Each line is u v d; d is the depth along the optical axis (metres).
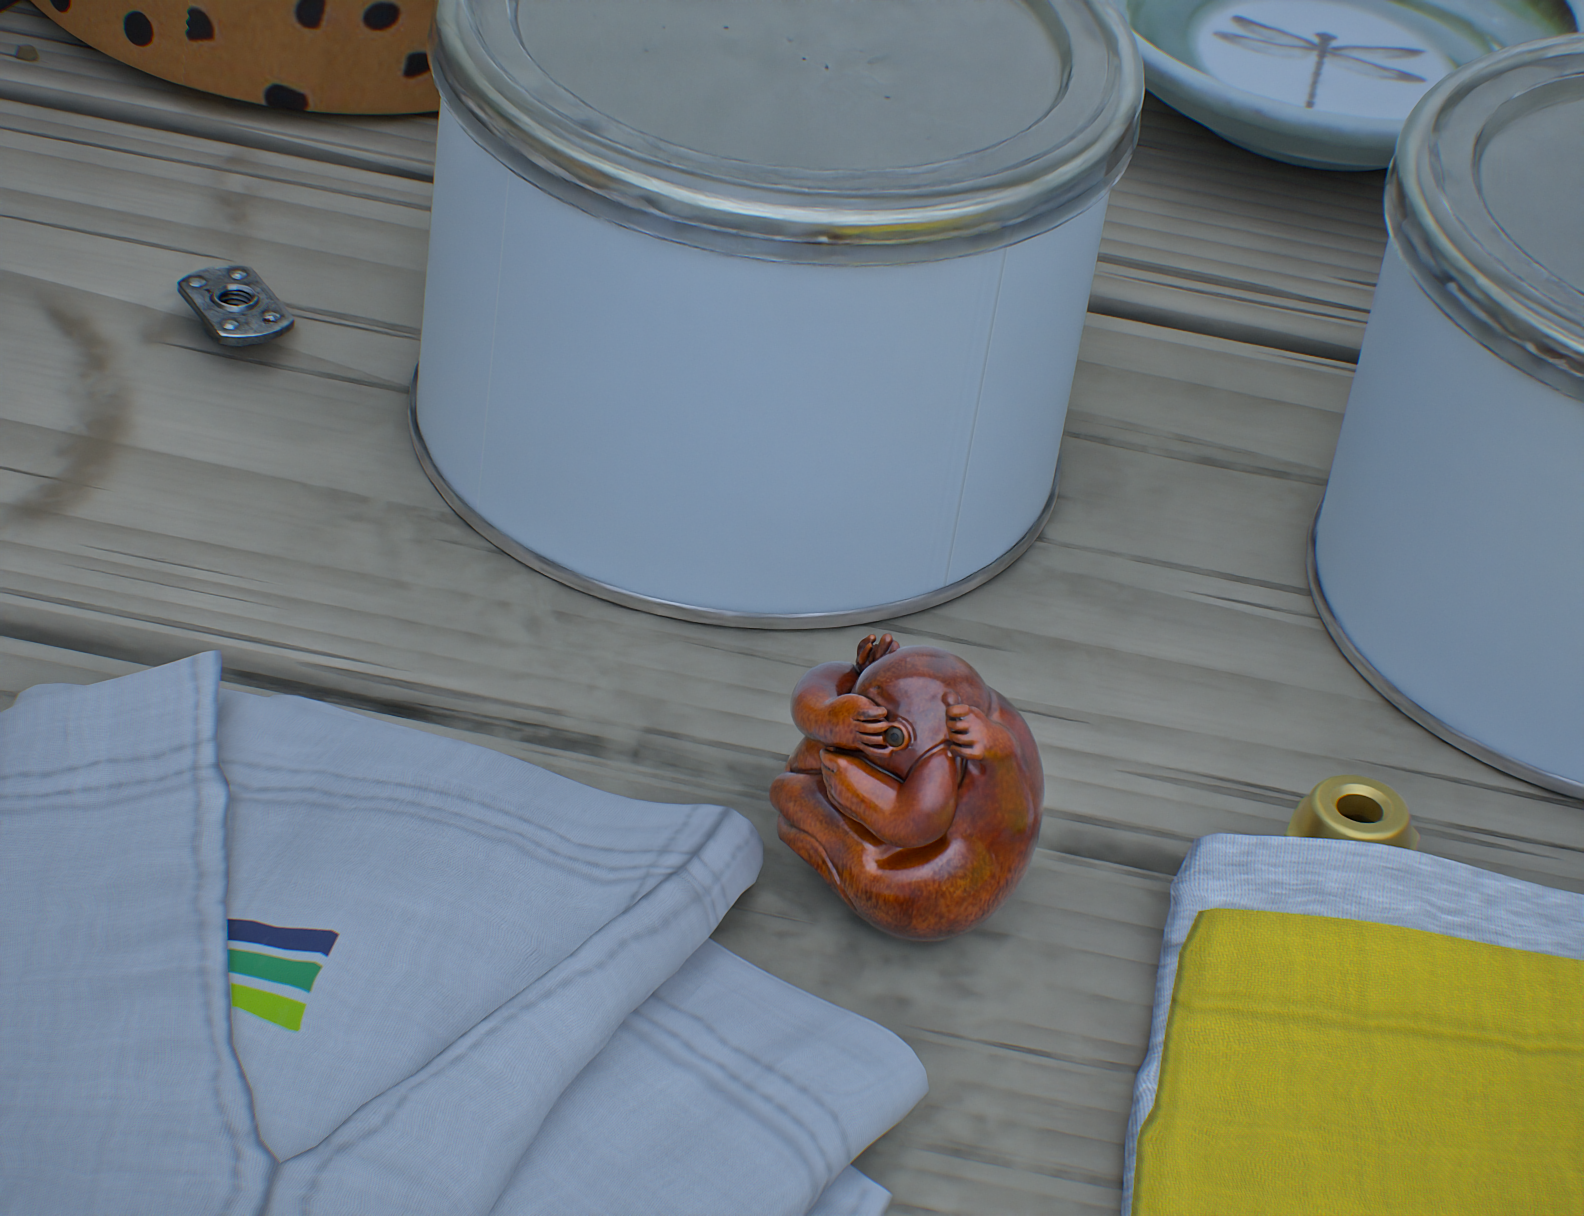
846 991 0.542
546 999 0.501
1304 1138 0.519
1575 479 0.566
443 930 0.513
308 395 0.636
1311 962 0.543
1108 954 0.554
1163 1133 0.517
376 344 0.649
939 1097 0.528
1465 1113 0.527
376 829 0.529
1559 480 0.568
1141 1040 0.541
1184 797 0.583
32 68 0.703
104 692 0.548
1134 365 0.671
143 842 0.524
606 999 0.505
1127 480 0.645
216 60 0.692
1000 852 0.537
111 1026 0.492
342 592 0.597
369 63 0.693
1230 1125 0.520
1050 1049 0.538
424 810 0.535
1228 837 0.555
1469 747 0.596
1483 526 0.580
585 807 0.549
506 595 0.601
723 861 0.540
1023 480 0.613
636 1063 0.512
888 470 0.589
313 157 0.698
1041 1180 0.518
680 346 0.573
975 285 0.575
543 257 0.577
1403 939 0.547
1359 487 0.606
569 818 0.544
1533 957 0.551
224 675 0.585
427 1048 0.499
